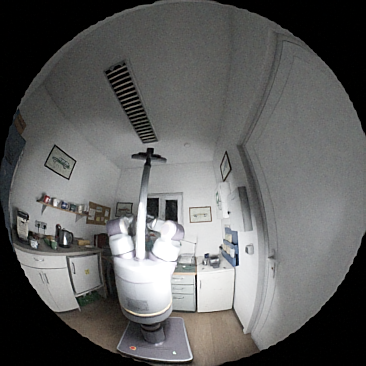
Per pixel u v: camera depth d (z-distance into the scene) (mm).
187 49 450
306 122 218
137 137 1525
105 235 1447
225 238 1397
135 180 2278
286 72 168
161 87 837
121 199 2120
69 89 424
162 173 2278
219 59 527
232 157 1109
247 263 693
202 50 454
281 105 330
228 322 432
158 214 2040
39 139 385
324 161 173
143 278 340
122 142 1579
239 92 637
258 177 714
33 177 371
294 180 363
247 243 762
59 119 635
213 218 1808
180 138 1627
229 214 1076
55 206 612
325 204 172
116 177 2255
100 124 1130
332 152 124
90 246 939
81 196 1234
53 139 632
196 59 552
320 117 132
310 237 220
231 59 496
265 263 511
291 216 374
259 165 685
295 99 222
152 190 2138
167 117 1237
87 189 1380
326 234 135
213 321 502
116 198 2141
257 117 588
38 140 372
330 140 120
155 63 568
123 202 2087
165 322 402
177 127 1411
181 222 1914
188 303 758
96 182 1611
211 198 1960
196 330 380
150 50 422
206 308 699
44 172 555
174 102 1034
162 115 1200
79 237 1028
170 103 1043
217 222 1772
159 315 262
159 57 512
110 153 1803
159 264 435
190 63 596
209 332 326
